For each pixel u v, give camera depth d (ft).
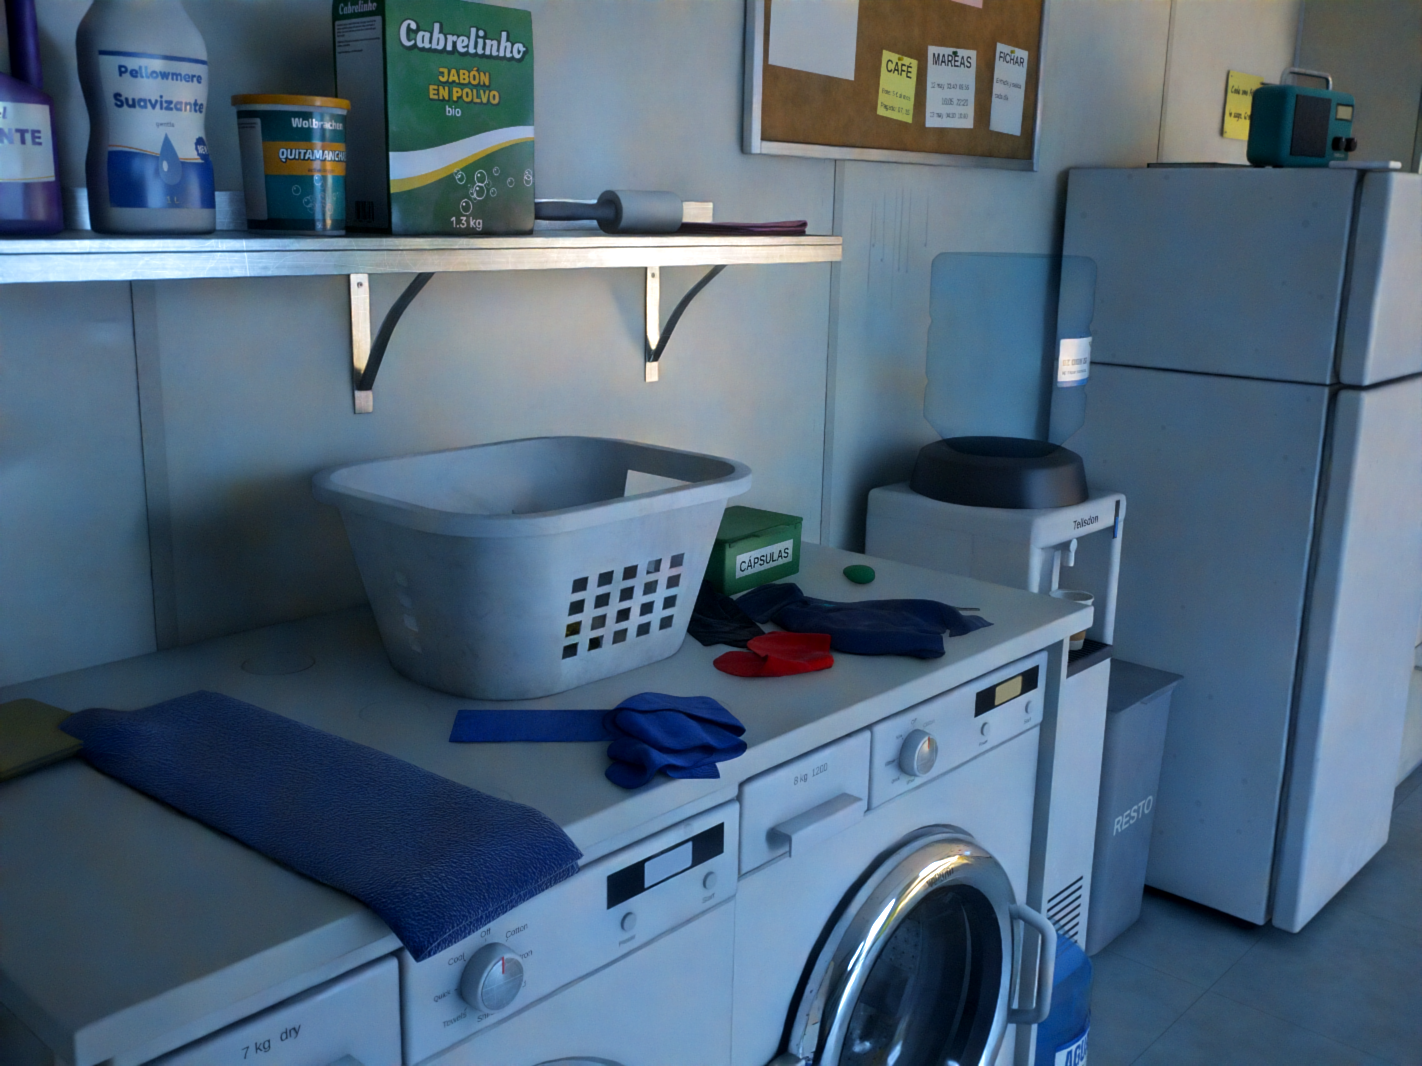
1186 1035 7.778
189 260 3.901
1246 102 10.908
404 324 5.415
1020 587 7.140
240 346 4.916
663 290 6.452
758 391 7.087
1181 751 8.947
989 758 5.578
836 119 7.121
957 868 5.205
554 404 6.067
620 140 6.096
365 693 4.495
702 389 6.767
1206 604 8.682
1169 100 9.969
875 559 6.345
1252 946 8.740
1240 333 8.281
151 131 3.984
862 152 7.286
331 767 3.829
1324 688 8.275
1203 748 8.843
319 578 5.320
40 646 4.564
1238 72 10.704
